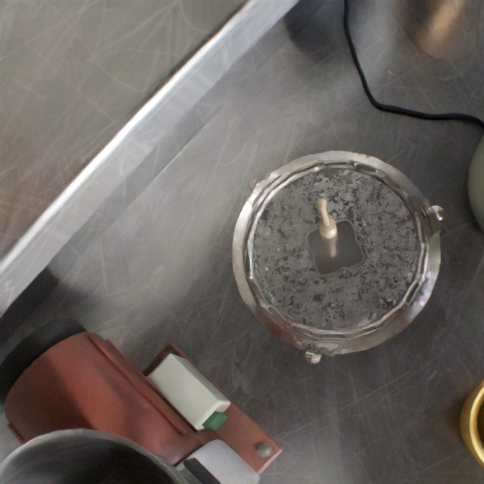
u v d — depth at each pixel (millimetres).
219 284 846
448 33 869
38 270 296
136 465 448
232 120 896
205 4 282
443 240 806
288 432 788
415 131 845
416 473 749
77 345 609
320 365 800
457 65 855
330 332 781
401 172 819
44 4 300
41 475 440
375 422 772
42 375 585
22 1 303
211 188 878
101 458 448
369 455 764
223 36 281
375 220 805
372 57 880
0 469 405
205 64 285
